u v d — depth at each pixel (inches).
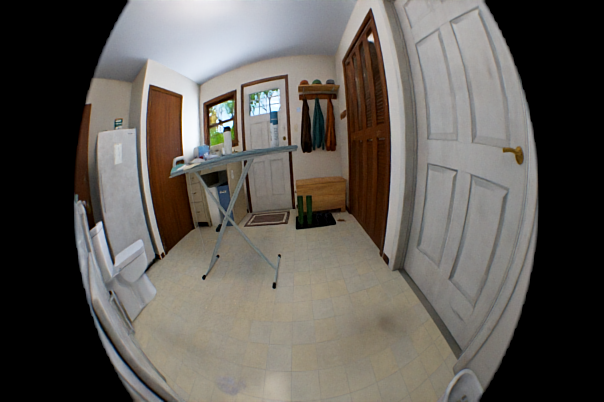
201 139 91.11
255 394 14.15
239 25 43.77
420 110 27.57
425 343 16.07
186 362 13.76
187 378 10.46
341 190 90.01
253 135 94.53
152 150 41.12
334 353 22.73
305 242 65.78
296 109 92.49
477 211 12.04
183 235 68.39
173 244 57.39
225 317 29.94
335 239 65.58
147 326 13.29
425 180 29.82
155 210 44.35
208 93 83.43
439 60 15.08
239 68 81.97
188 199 76.41
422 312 23.49
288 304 36.33
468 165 14.20
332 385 16.39
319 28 56.95
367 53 42.82
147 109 31.64
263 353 22.96
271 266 51.75
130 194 26.17
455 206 18.94
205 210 79.82
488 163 8.32
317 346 24.81
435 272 24.35
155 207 44.53
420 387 8.41
